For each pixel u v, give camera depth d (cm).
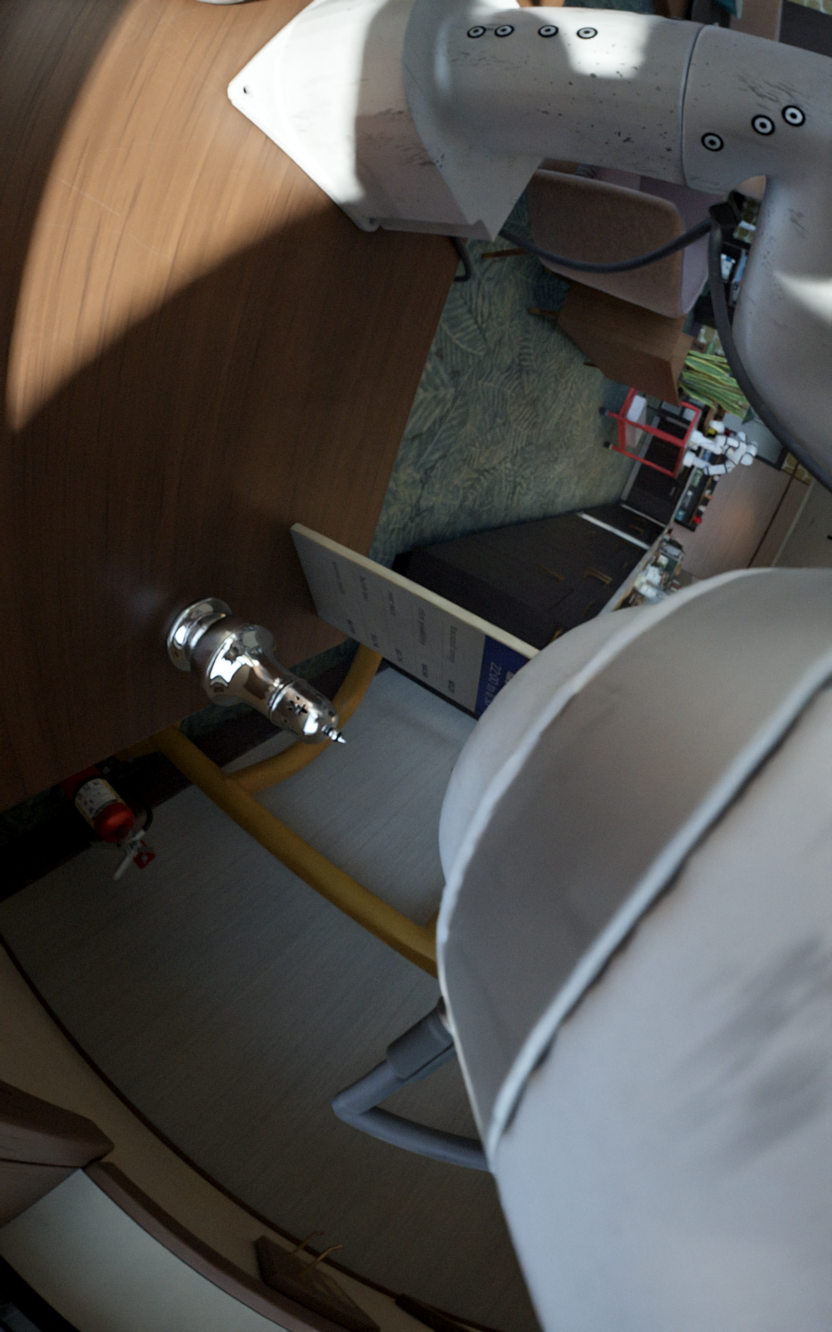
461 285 143.6
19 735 20.6
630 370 223.3
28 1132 10.0
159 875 115.7
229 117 11.3
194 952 102.1
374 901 104.7
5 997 40.2
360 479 35.9
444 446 198.8
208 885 119.0
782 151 7.1
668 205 82.4
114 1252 11.6
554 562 255.9
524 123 11.3
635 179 105.6
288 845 110.8
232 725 170.2
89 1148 15.6
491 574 205.9
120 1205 14.7
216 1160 62.6
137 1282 10.3
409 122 11.6
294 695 25.8
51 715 22.1
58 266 11.2
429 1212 63.2
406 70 9.3
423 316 30.5
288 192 16.5
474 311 159.0
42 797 107.5
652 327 162.9
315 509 33.4
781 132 6.4
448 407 184.1
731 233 488.7
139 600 24.3
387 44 8.4
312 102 11.5
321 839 144.6
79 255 11.6
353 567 30.8
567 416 311.5
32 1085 22.4
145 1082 71.3
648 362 185.2
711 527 700.2
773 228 10.5
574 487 429.1
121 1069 71.4
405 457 179.3
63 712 22.8
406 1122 7.0
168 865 119.3
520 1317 40.5
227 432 23.5
